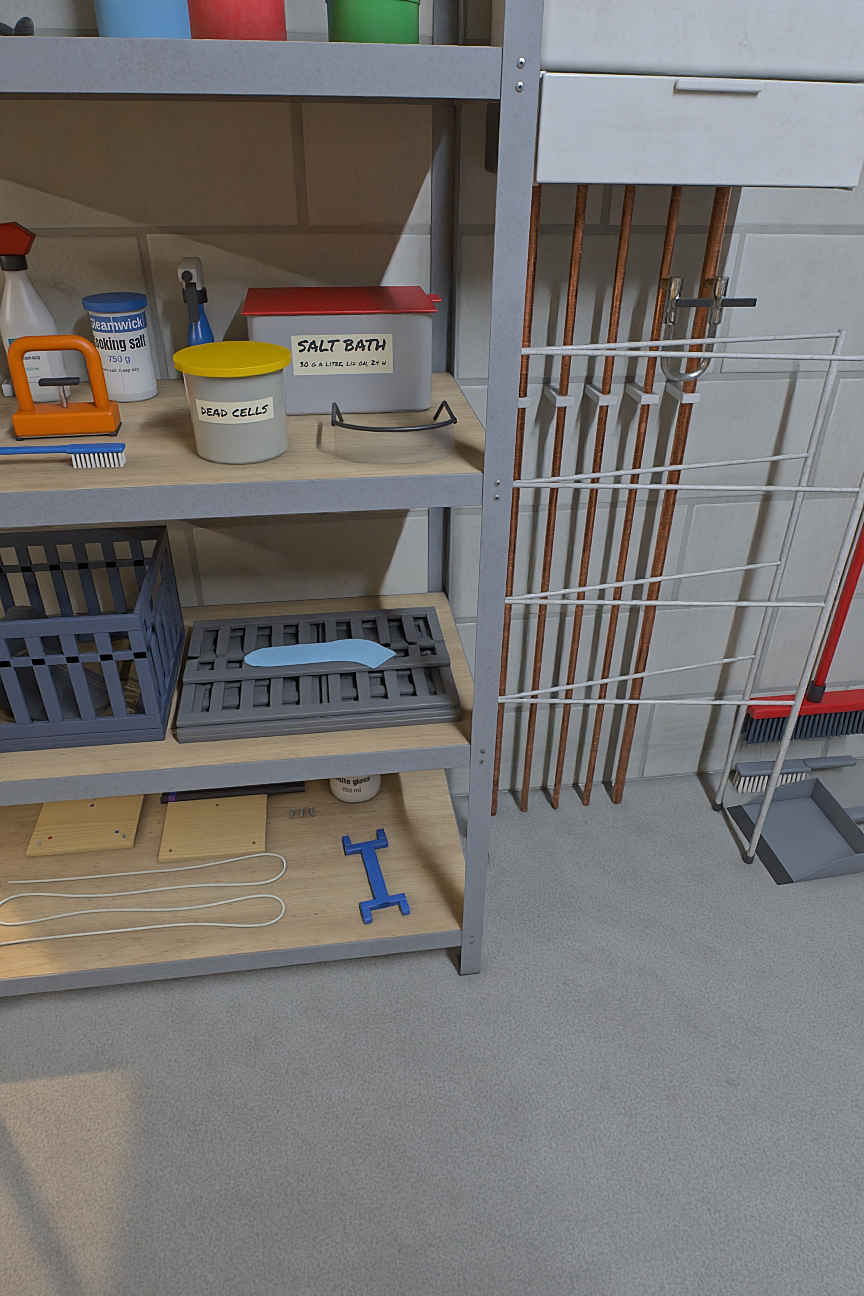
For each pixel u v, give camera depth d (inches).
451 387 48.91
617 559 61.38
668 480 55.62
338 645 51.10
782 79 36.65
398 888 57.20
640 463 54.53
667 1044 52.74
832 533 62.92
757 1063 51.72
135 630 41.78
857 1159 46.87
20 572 50.43
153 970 52.04
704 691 69.57
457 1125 48.29
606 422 52.76
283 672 48.64
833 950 58.91
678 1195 45.22
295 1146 47.14
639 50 34.92
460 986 56.11
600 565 61.45
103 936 53.43
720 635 66.59
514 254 32.39
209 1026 53.32
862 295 53.25
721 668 68.49
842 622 64.59
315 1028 53.34
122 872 57.98
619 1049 52.42
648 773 73.79
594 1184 45.66
